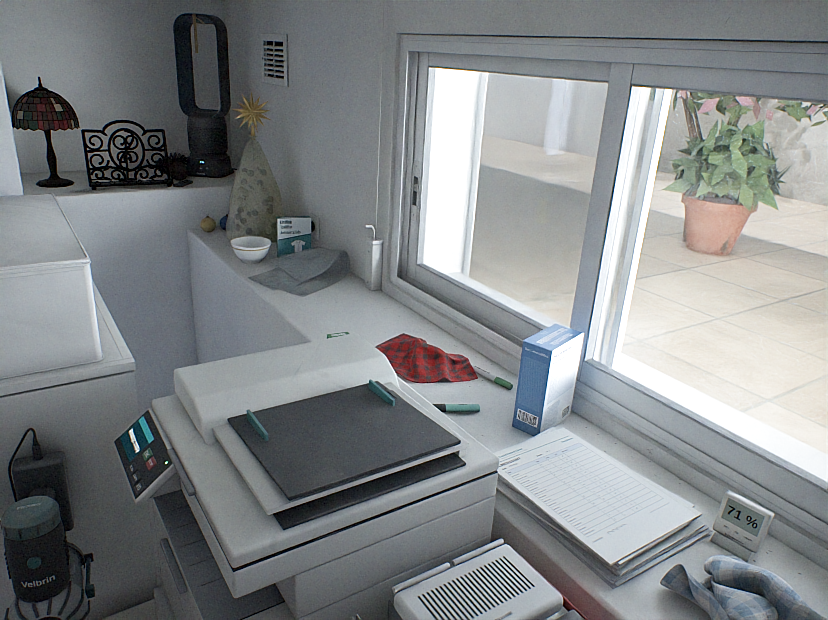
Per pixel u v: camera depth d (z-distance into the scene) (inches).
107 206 94.04
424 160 71.92
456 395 56.47
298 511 32.91
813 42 37.01
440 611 32.62
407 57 68.54
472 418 53.04
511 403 55.70
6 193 86.66
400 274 79.36
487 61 60.32
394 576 37.15
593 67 50.21
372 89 74.62
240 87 111.19
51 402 41.62
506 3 54.24
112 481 45.81
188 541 38.70
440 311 70.98
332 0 79.18
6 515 35.45
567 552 39.16
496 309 65.11
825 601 36.65
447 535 38.43
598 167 49.69
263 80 101.13
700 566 38.68
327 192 88.99
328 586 34.37
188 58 104.87
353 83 78.11
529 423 50.89
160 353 106.12
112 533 47.22
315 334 66.80
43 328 40.91
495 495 43.88
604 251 50.73
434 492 36.46
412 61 70.14
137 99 109.04
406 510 35.67
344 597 35.36
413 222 75.51
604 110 48.36
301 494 31.91
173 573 37.11
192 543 38.56
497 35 56.70
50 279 39.99
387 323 70.55
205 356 104.34
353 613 36.23
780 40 36.97
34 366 41.27
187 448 37.82
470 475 37.66
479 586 34.31
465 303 69.41
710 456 45.46
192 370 42.56
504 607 33.09
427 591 33.79
